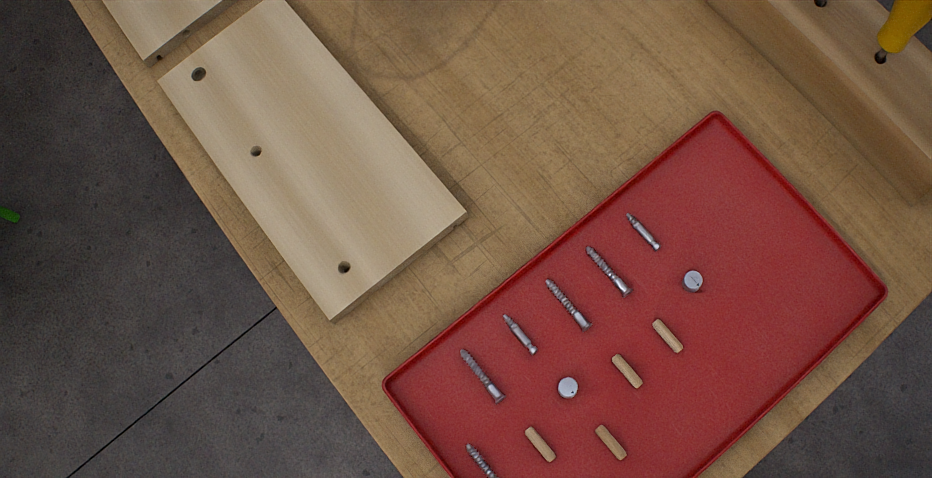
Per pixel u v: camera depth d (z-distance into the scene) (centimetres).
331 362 65.0
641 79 70.1
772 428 60.6
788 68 67.6
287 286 67.2
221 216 69.5
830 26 62.5
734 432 60.4
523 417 62.2
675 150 67.4
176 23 74.2
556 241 65.0
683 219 65.8
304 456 142.1
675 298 63.9
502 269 66.1
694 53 70.4
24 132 167.2
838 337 61.6
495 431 62.1
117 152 163.3
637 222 65.2
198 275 153.7
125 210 159.2
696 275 63.0
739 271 64.1
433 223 66.1
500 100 70.5
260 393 146.0
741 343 62.4
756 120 68.1
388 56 72.7
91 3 77.9
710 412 61.1
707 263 64.5
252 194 68.2
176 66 72.7
